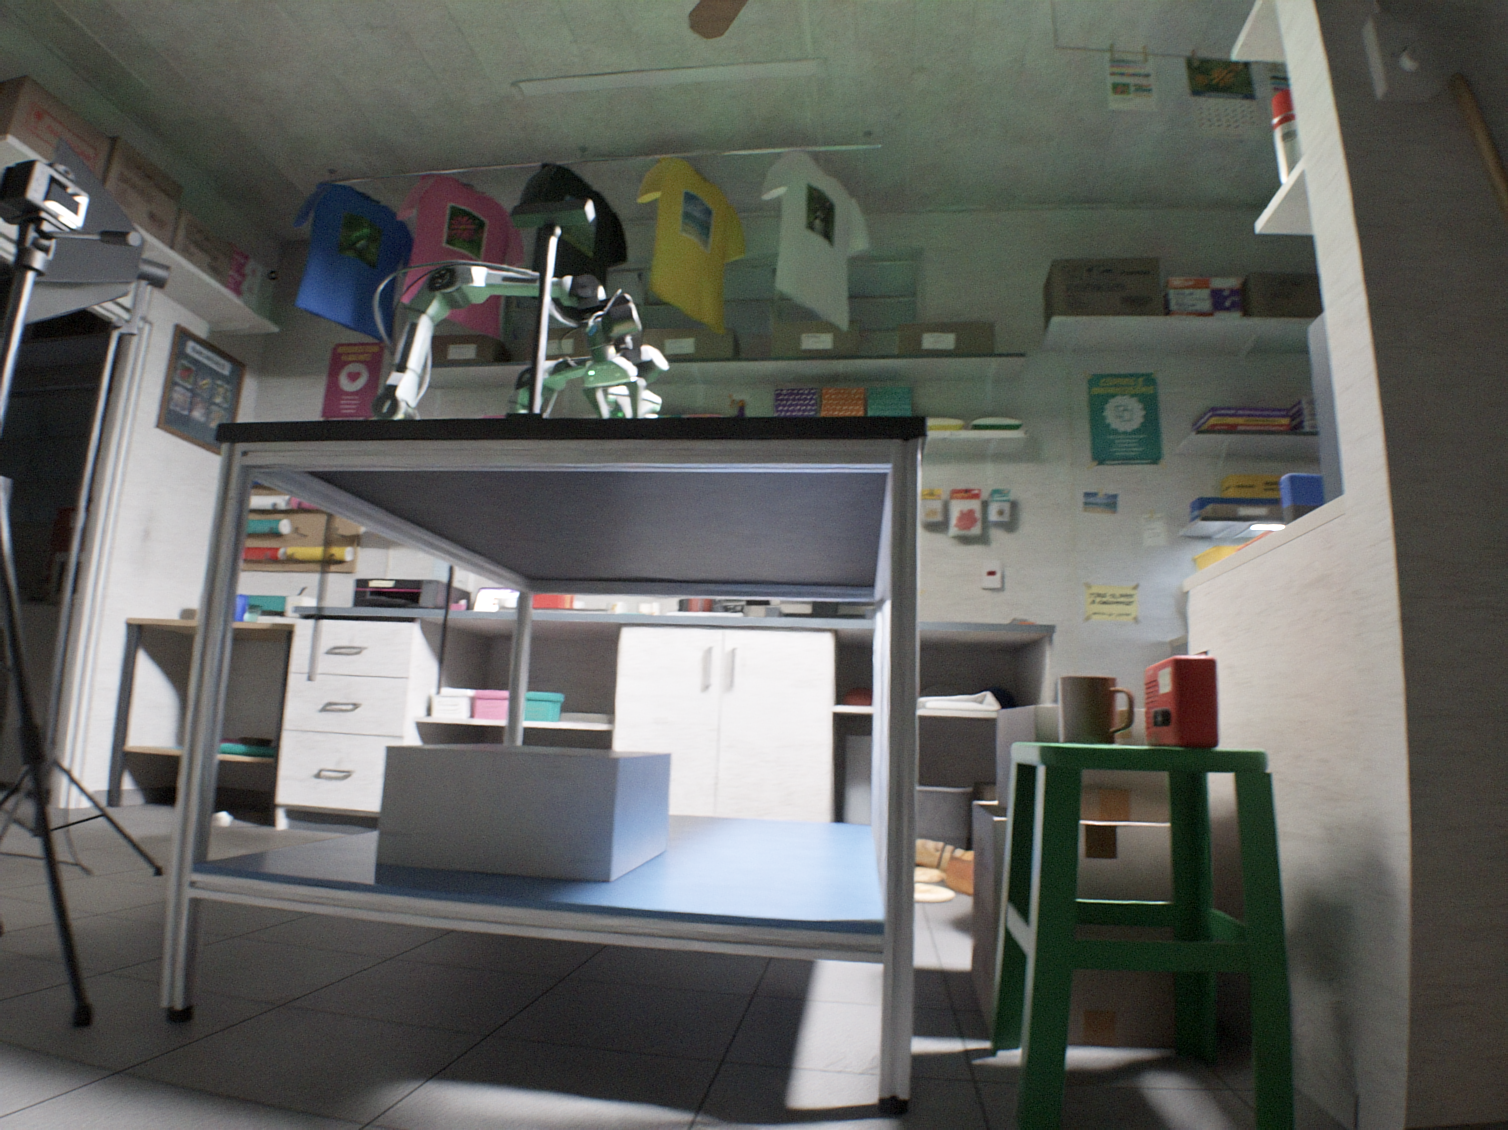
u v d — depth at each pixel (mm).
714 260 3769
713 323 3735
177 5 2968
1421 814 876
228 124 3670
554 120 3659
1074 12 2931
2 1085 908
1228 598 1487
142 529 3803
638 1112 1047
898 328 3857
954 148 3731
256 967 1526
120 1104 918
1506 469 923
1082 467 3871
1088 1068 1230
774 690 3171
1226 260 3942
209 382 4186
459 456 1298
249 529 4296
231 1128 902
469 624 3583
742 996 1559
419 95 3508
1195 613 1646
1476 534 916
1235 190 3854
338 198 3835
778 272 3406
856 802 3408
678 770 3169
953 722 3737
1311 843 1153
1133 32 2994
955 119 3545
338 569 4266
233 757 3538
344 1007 1357
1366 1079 907
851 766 3436
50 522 4665
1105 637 3730
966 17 2998
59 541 4220
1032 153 3727
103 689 3590
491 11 3054
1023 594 3810
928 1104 1101
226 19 3054
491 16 3078
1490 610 900
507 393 4327
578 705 3978
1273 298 3602
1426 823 874
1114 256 4020
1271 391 3810
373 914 1194
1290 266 3895
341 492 1623
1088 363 3949
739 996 1558
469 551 2167
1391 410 953
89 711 3520
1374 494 969
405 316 4489
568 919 1160
